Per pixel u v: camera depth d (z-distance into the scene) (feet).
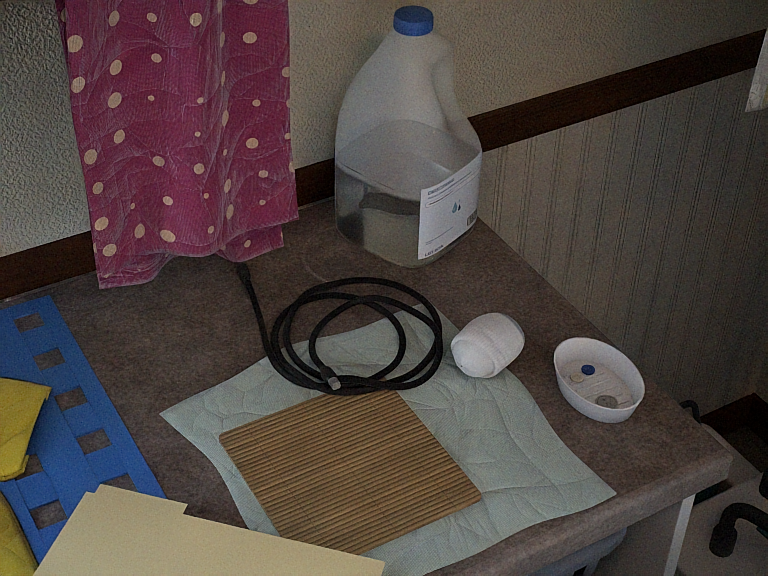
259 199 4.197
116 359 4.522
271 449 4.170
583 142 6.017
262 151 4.070
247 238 4.376
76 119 3.634
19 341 4.573
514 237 6.155
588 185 6.220
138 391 4.396
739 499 6.781
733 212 7.006
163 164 3.894
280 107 3.999
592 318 6.888
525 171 5.922
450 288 4.873
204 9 3.596
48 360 4.511
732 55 6.157
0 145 4.425
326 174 5.274
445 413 4.336
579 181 6.167
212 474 4.100
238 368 4.497
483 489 4.067
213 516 3.963
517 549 3.883
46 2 4.209
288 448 4.175
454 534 3.919
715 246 7.107
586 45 5.651
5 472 4.053
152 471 4.106
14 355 4.514
